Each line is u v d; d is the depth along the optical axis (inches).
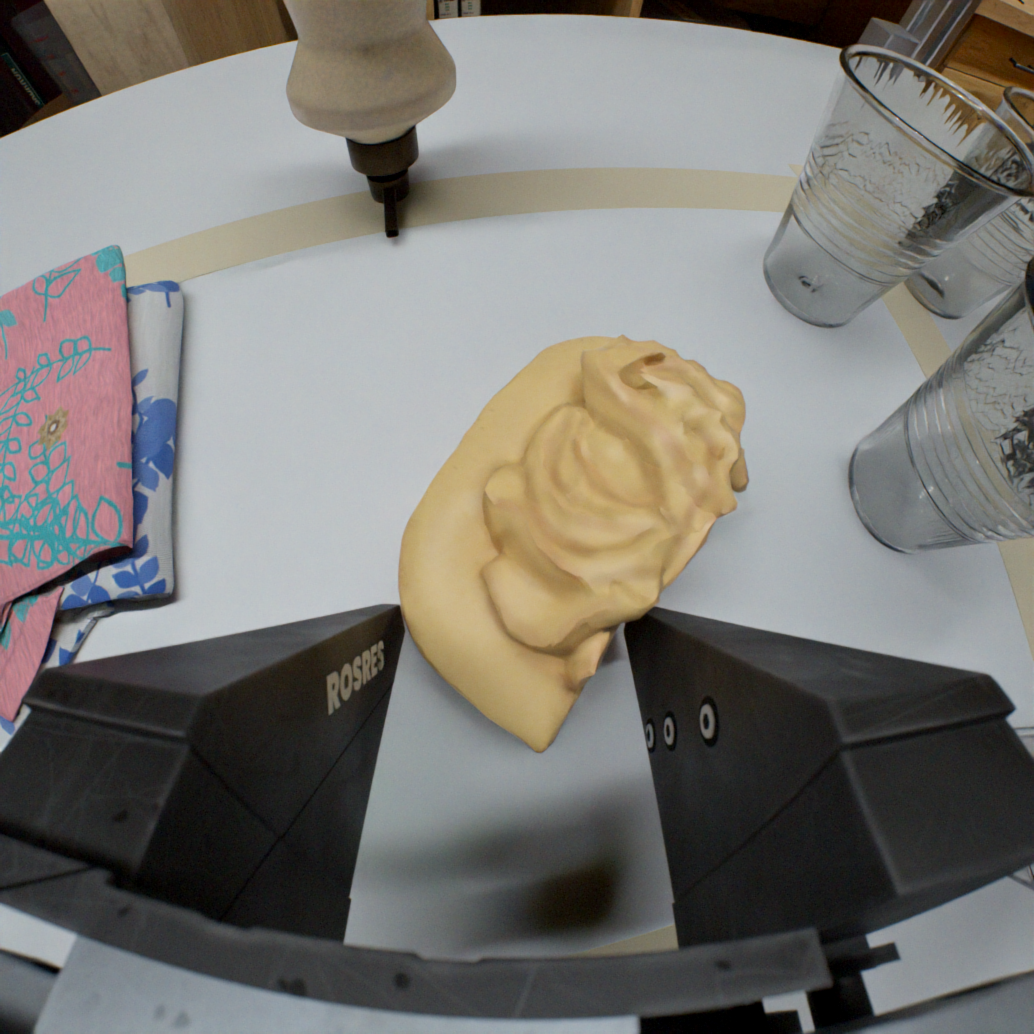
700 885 2.56
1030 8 23.80
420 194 7.94
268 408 6.57
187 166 8.34
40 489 5.08
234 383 6.69
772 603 6.01
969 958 4.42
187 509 6.11
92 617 5.50
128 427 5.55
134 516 5.41
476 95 9.14
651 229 7.88
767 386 6.99
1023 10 22.93
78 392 5.47
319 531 6.09
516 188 8.06
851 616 5.98
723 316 7.35
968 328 7.85
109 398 5.49
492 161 8.32
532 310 7.18
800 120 9.77
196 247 7.53
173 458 6.09
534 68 9.68
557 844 5.10
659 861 5.04
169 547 5.70
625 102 9.31
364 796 3.61
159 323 6.28
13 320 5.59
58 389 5.54
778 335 7.31
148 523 5.50
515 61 9.78
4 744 4.96
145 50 11.36
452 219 7.74
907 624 5.96
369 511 6.19
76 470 5.07
